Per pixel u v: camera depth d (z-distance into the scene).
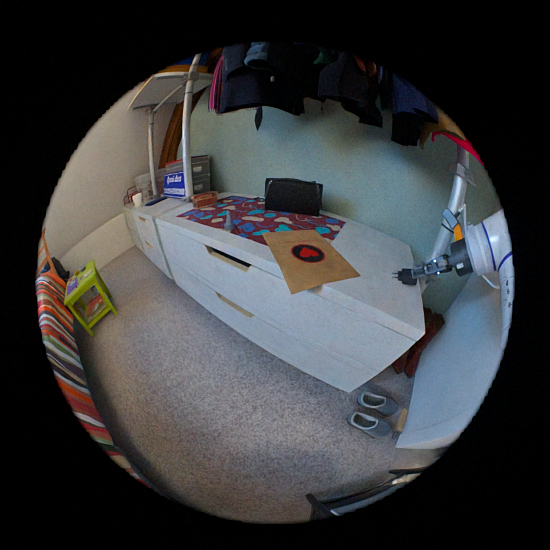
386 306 0.300
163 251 0.853
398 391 0.592
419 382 0.555
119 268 1.246
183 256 0.665
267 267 0.407
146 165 1.088
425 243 0.543
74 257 0.825
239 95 0.263
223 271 0.532
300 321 0.451
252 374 0.712
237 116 0.646
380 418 0.503
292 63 0.141
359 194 0.630
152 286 1.094
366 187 0.592
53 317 0.228
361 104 0.178
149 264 1.305
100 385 0.437
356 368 0.430
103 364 0.545
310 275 0.360
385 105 0.217
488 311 0.224
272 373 0.722
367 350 0.366
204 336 0.843
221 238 0.472
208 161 0.898
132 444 0.278
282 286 0.415
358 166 0.554
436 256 0.322
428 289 0.625
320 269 0.378
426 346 0.670
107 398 0.405
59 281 0.407
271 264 0.394
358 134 0.457
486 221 0.093
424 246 0.552
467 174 0.122
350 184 0.626
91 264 0.682
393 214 0.583
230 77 0.204
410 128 0.240
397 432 0.411
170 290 1.079
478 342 0.239
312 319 0.420
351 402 0.596
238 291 0.545
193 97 0.582
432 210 0.447
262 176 0.841
